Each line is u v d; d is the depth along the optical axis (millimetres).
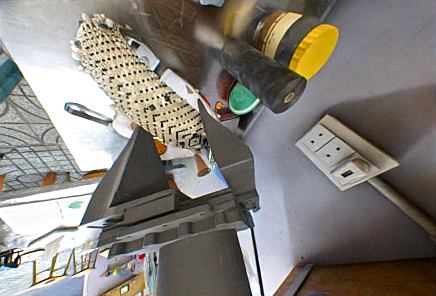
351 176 183
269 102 177
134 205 68
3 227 413
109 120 255
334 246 275
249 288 72
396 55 192
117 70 86
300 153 316
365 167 179
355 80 229
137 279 2956
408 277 173
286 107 193
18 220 412
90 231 696
